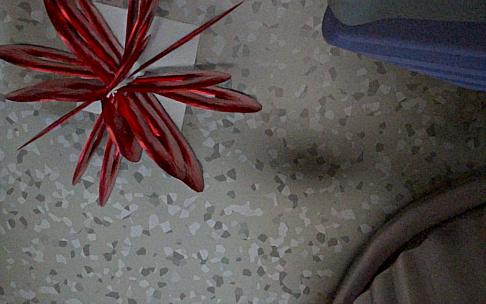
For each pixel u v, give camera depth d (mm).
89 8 193
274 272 217
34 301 226
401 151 205
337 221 212
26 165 214
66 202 216
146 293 222
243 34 199
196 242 217
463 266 155
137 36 176
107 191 199
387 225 206
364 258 202
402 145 204
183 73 188
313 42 199
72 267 222
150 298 223
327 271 216
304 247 215
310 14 197
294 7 197
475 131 202
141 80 185
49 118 210
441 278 153
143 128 180
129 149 173
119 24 200
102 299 224
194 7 198
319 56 200
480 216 174
